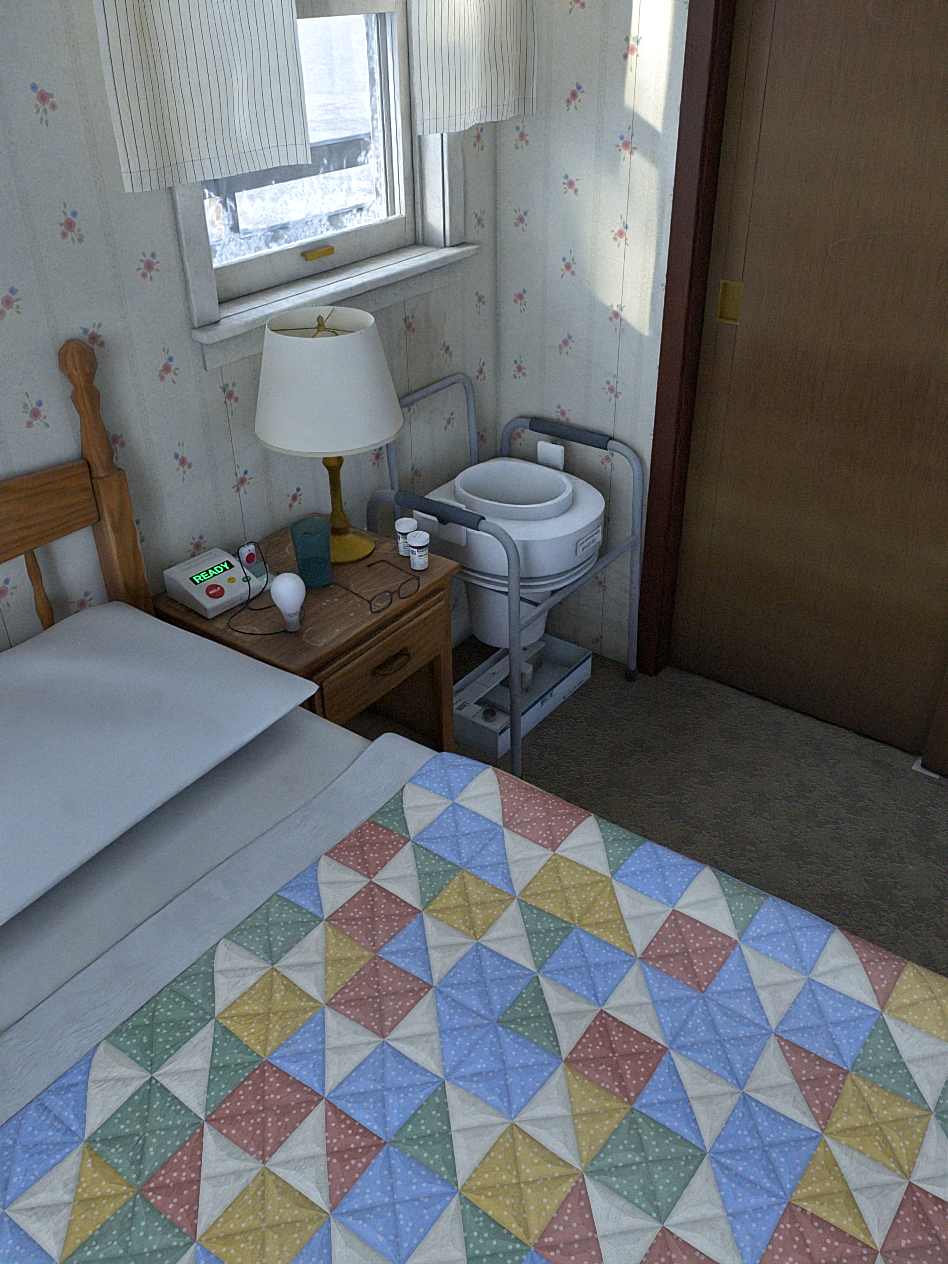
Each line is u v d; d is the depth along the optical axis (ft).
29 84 4.998
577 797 7.944
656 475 8.281
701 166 7.026
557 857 4.414
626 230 7.579
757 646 8.703
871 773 8.127
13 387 5.414
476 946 4.044
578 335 8.205
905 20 6.153
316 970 3.933
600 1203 3.194
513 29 7.197
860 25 6.302
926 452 7.176
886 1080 3.548
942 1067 3.579
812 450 7.663
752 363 7.647
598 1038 3.683
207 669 5.015
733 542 8.404
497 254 8.326
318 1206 3.205
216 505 6.787
